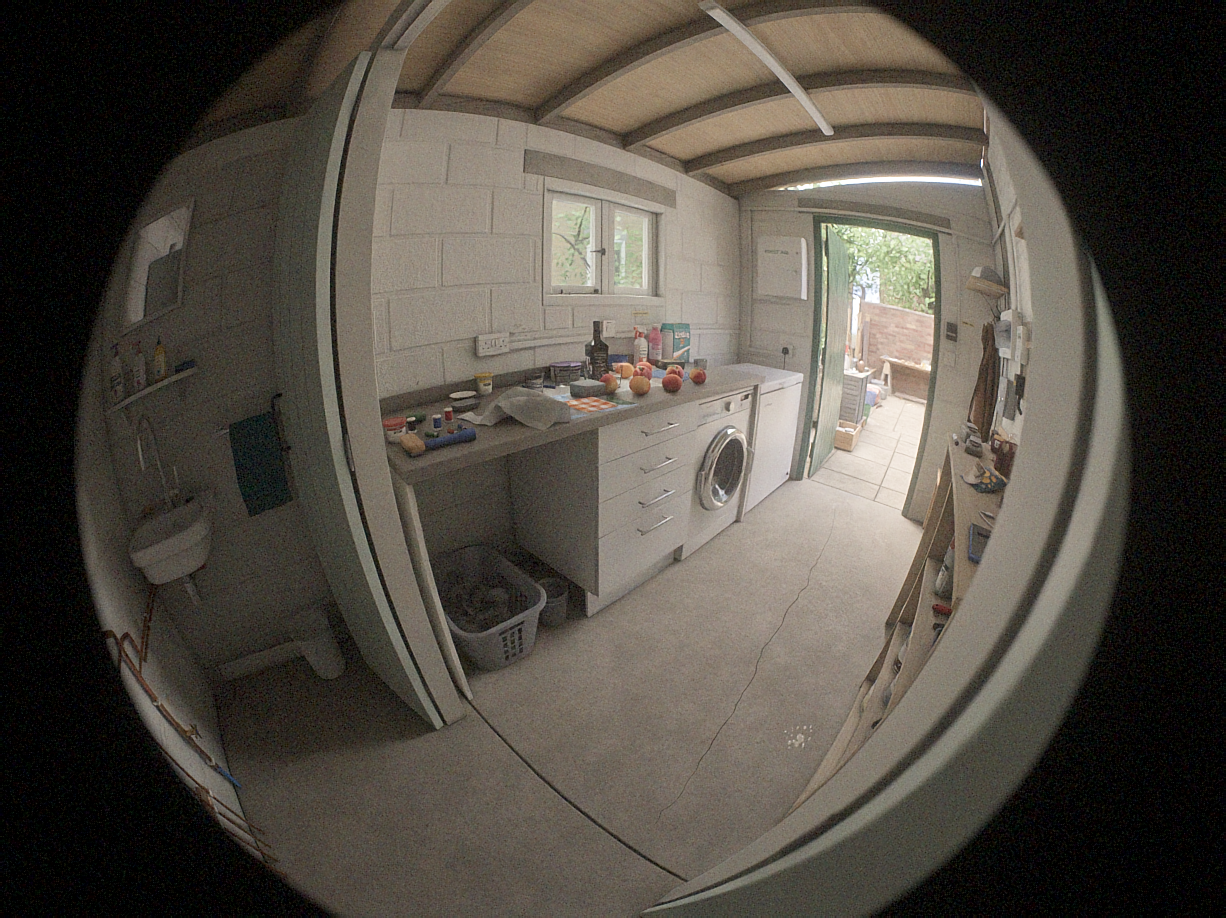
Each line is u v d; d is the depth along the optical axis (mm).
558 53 919
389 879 457
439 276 1399
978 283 1318
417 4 260
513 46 819
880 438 4146
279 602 1178
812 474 3169
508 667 1431
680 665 1452
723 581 1947
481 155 1300
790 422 2718
